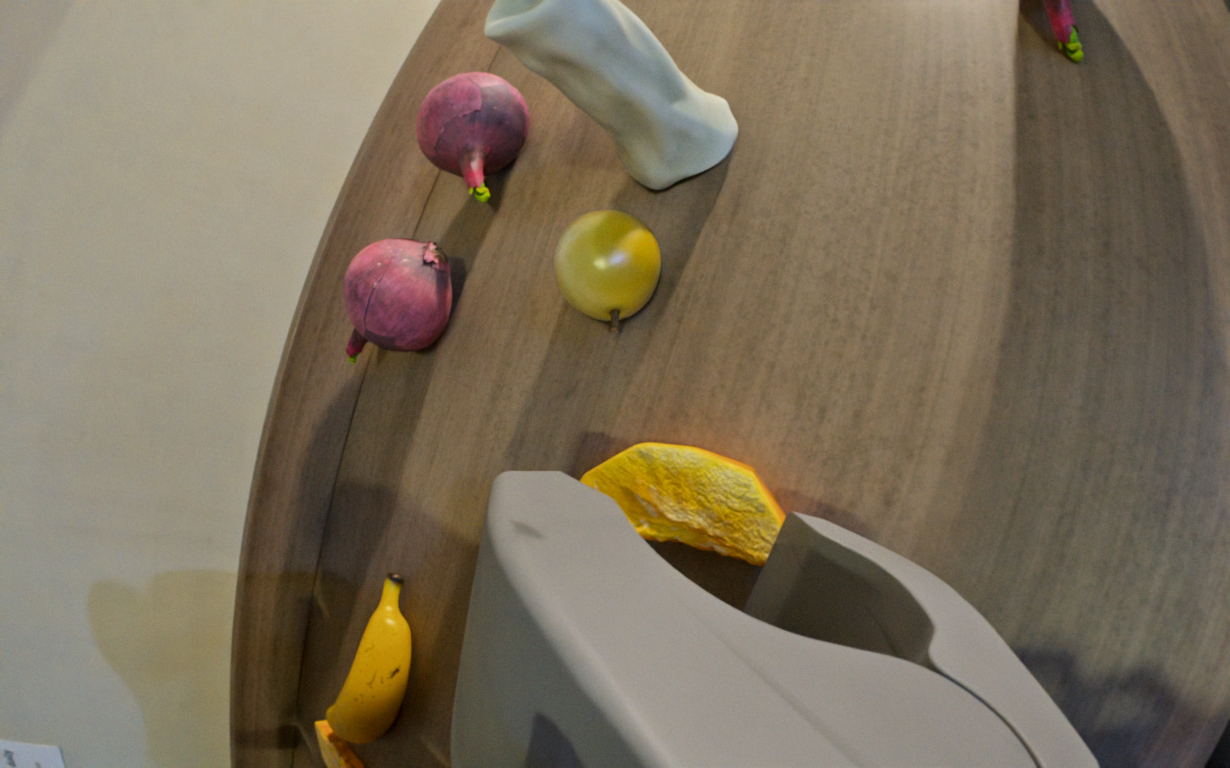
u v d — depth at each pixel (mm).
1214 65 54
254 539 331
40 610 201
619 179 245
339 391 365
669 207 221
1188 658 58
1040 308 116
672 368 203
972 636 62
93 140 188
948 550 124
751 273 188
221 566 327
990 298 128
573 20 137
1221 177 64
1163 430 82
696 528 165
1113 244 99
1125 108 91
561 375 241
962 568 119
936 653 57
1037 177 119
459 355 298
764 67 201
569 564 66
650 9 264
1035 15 114
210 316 290
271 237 310
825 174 174
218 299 292
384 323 266
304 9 264
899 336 148
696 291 203
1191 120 70
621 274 186
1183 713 52
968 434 127
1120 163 95
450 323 313
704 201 209
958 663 55
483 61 372
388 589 279
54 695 201
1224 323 67
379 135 331
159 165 231
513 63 354
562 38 142
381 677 250
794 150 185
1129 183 93
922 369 141
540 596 58
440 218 357
